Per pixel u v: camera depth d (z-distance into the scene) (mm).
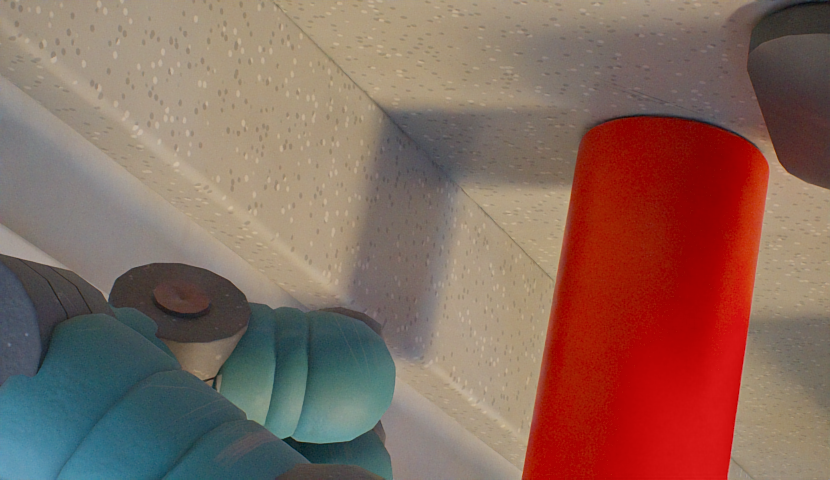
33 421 157
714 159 568
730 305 561
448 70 572
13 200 487
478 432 696
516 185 642
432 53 564
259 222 545
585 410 546
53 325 161
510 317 685
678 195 562
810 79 500
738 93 551
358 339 209
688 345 550
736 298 563
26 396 158
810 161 546
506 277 682
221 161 528
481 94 583
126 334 164
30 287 161
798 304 696
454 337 648
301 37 563
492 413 675
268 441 160
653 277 554
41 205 496
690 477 541
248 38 539
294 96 560
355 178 591
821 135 522
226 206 533
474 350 661
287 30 556
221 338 202
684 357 548
